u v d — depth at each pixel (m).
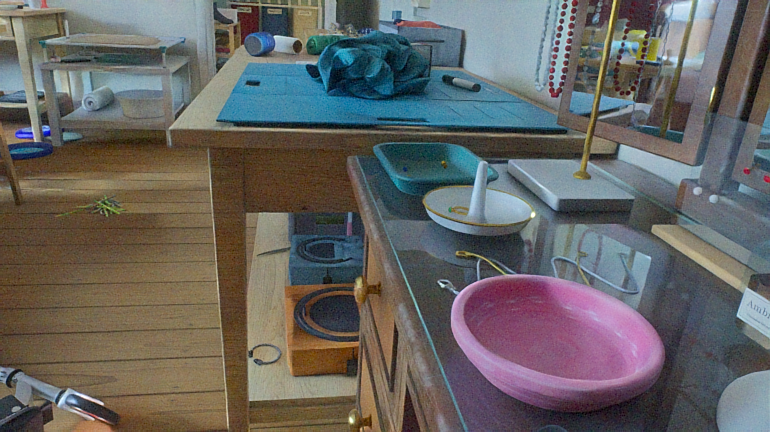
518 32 1.277
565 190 0.622
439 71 1.464
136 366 1.454
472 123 0.862
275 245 1.730
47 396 1.240
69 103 3.810
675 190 0.713
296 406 1.090
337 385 1.129
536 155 0.936
